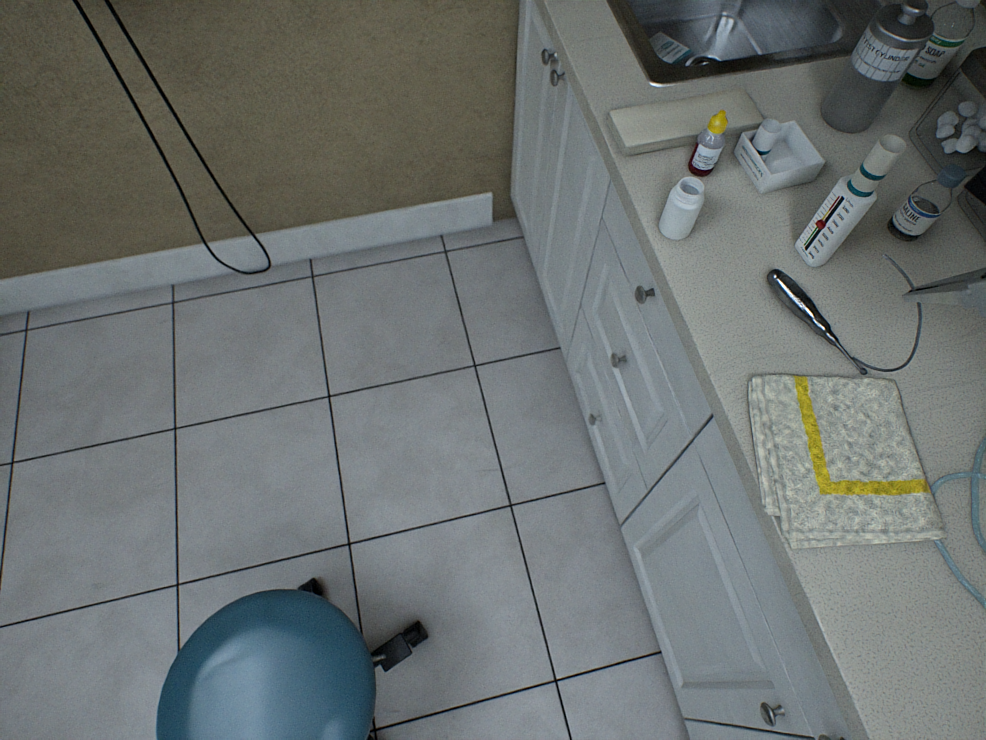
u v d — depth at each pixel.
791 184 0.956
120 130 1.477
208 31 1.325
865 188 0.765
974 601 0.692
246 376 1.821
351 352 1.860
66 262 1.799
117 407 1.773
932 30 0.874
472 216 2.020
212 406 1.777
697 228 0.923
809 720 0.802
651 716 1.441
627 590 1.564
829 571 0.705
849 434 0.762
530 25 1.404
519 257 2.022
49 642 1.498
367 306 1.932
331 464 1.704
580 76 1.068
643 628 1.525
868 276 0.887
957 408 0.796
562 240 1.490
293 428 1.750
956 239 0.918
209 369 1.830
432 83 1.567
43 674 1.467
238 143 1.586
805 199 0.950
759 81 1.067
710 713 1.162
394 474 1.693
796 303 0.838
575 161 1.268
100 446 1.720
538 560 1.595
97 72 1.345
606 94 1.049
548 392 1.807
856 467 0.743
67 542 1.604
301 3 1.320
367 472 1.695
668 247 0.907
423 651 1.497
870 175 0.748
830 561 0.710
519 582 1.570
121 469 1.692
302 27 1.365
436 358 1.853
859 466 0.744
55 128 1.434
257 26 1.340
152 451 1.715
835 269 0.892
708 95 1.021
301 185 1.755
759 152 0.953
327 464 1.704
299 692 1.027
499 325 1.906
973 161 0.989
